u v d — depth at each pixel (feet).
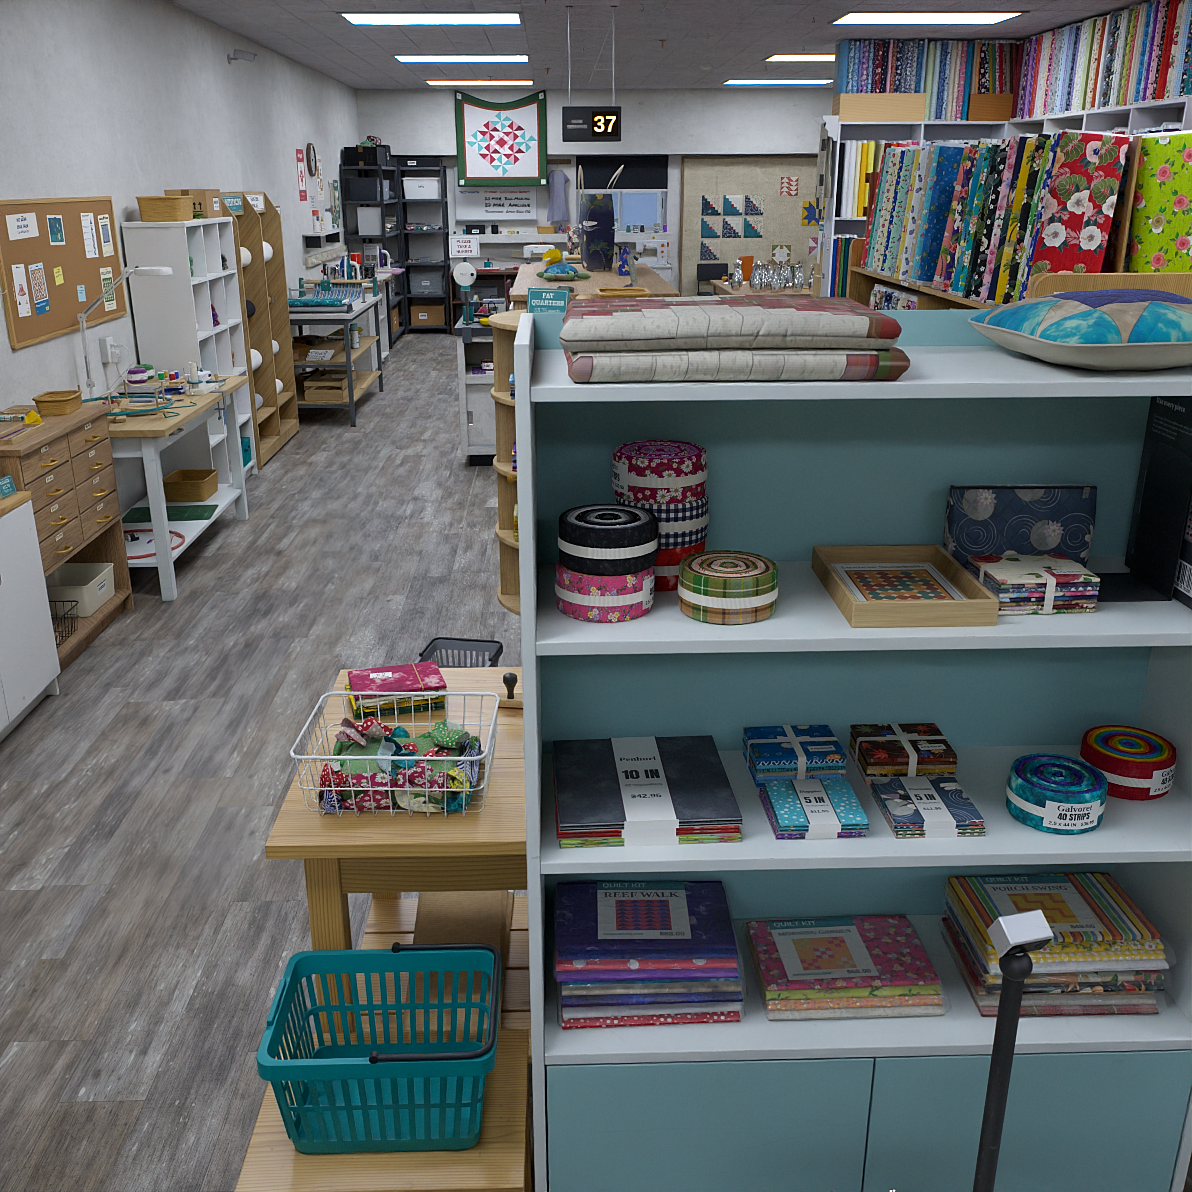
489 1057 5.600
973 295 14.514
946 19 25.975
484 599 17.535
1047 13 25.312
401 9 24.266
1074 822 5.319
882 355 4.482
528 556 4.669
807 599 5.281
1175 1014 5.761
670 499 5.228
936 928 6.431
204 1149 7.591
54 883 10.481
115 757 12.772
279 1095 5.682
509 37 29.101
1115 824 5.444
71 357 18.295
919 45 29.784
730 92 45.813
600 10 24.555
